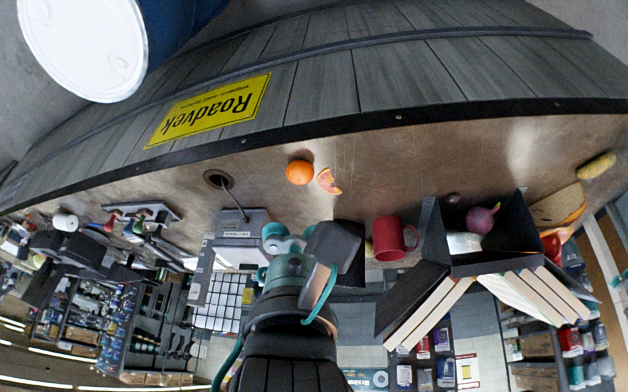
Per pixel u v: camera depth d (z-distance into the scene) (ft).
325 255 0.421
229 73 2.188
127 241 2.934
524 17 1.833
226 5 3.110
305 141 1.373
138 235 2.601
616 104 0.953
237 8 3.222
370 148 1.394
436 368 5.858
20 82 3.638
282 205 1.945
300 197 1.841
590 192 1.572
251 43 2.804
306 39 2.368
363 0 2.906
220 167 1.582
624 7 1.994
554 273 1.394
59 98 4.266
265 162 1.531
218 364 18.377
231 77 2.213
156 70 3.676
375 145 1.372
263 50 2.511
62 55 1.469
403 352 6.127
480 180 1.568
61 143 3.451
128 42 1.514
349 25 2.365
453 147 1.337
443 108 1.255
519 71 1.311
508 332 11.281
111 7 1.260
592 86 1.082
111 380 11.109
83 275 3.251
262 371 0.374
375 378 11.996
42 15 1.106
